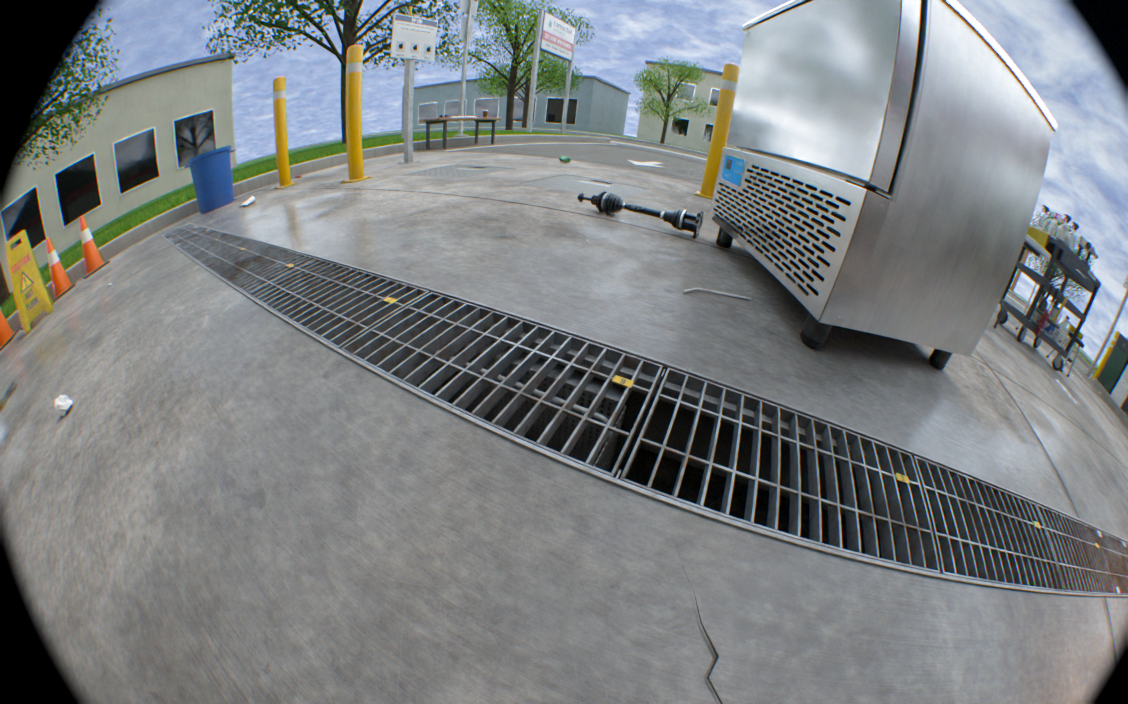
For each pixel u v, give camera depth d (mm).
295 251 887
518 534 335
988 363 895
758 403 548
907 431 515
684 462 431
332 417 414
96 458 200
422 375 529
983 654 161
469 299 705
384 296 712
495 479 385
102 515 153
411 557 294
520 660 234
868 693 184
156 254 969
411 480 365
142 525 188
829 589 291
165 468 263
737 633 262
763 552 335
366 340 579
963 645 186
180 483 260
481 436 432
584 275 852
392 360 538
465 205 1345
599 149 5510
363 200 1447
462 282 764
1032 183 332
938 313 589
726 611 281
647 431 685
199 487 269
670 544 342
